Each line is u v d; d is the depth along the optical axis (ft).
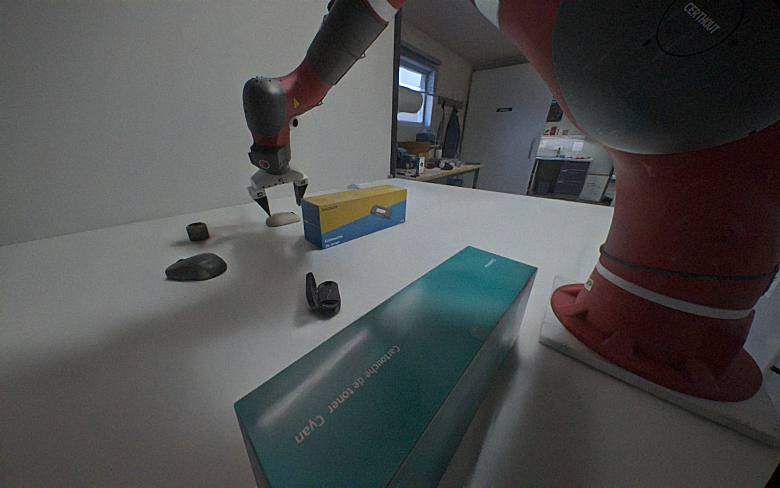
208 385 0.935
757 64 0.393
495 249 2.090
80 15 2.000
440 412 0.493
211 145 2.861
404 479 0.432
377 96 4.701
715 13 0.391
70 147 2.129
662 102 0.480
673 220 0.896
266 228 2.454
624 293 1.030
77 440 0.772
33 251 1.920
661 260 0.922
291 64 3.324
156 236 2.221
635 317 1.004
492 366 0.843
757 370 0.945
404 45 7.687
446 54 10.011
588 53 0.517
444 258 1.913
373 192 2.348
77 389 0.922
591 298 1.167
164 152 2.577
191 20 2.496
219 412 0.847
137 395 0.903
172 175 2.669
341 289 1.500
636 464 0.738
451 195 4.046
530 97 10.807
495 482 0.691
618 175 1.087
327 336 1.151
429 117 10.338
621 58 0.483
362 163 4.839
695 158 0.849
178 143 2.641
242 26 2.820
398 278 1.627
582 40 0.514
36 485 0.666
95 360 1.036
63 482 0.678
